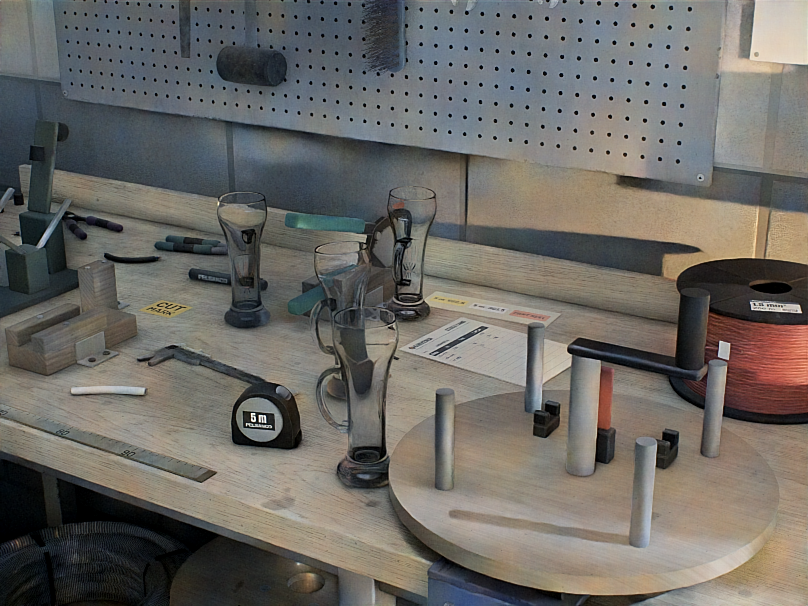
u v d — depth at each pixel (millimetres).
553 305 1767
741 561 1073
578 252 1765
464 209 1846
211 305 1767
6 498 2684
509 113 1737
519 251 1815
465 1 1720
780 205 1592
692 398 1450
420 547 1153
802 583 1096
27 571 2184
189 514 1283
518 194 1788
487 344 1624
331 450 1339
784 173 1577
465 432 1278
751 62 1556
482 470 1200
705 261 1667
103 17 2086
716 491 1160
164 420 1410
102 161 2217
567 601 1056
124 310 1748
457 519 1112
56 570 2225
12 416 1416
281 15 1892
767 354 1388
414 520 1114
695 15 1557
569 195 1745
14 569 2166
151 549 2219
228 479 1278
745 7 1539
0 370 1546
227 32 1957
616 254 1734
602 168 1688
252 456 1326
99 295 1710
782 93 1547
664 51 1592
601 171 1690
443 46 1760
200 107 2033
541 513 1122
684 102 1599
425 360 1576
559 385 1502
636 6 1593
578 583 1028
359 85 1856
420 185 1874
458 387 1497
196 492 1267
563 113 1693
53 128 1827
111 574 2248
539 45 1682
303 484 1268
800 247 1594
